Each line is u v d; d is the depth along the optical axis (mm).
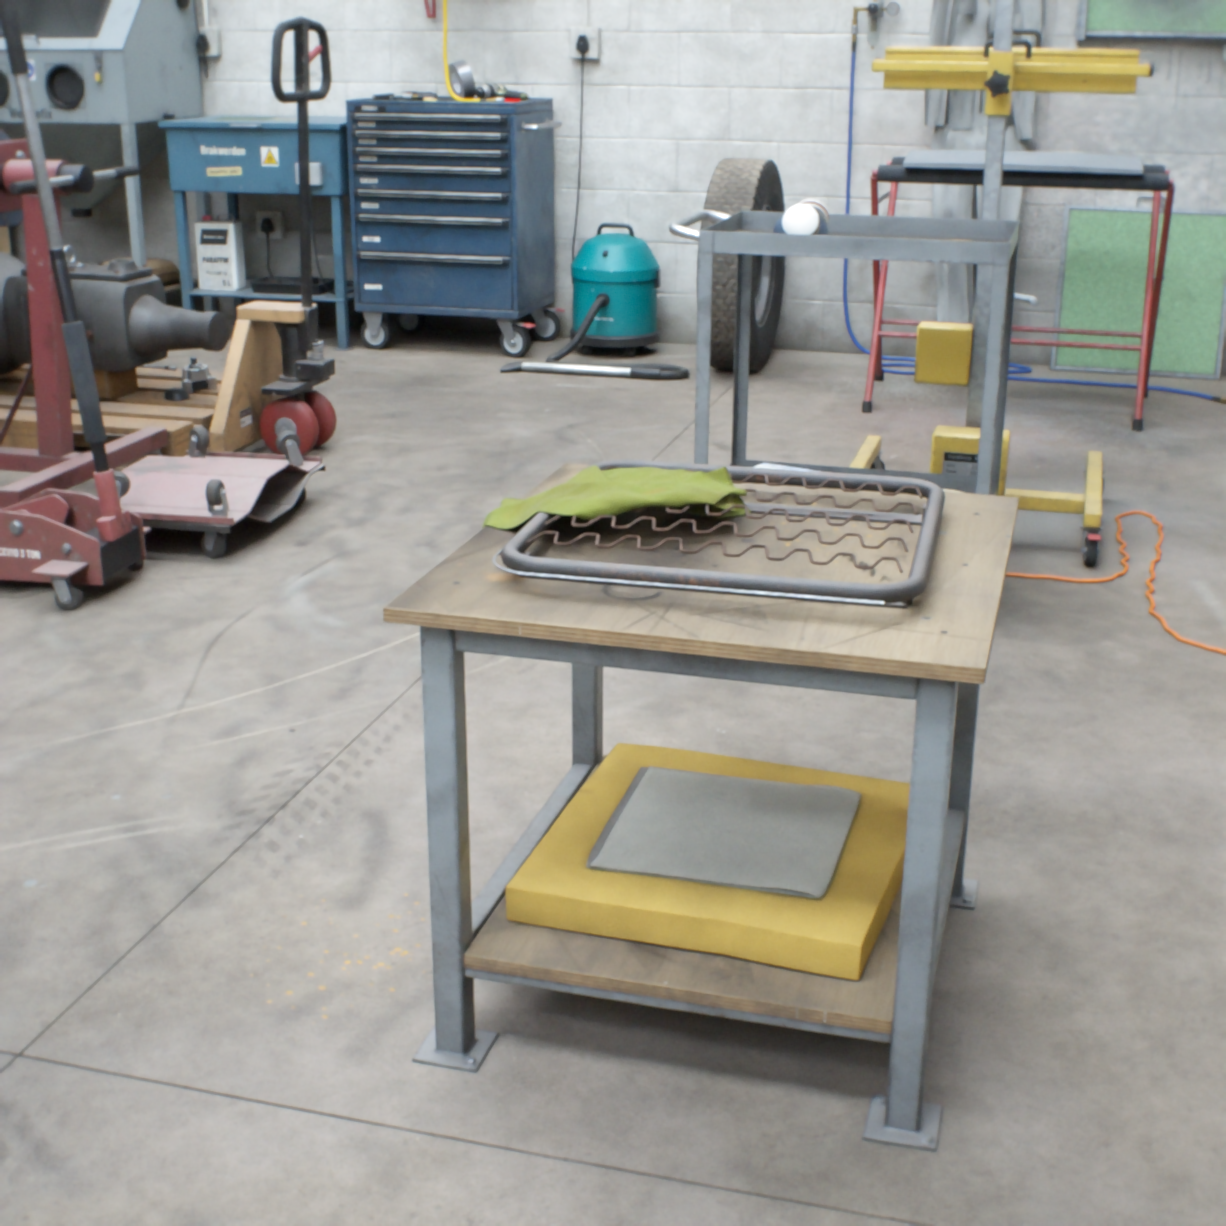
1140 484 4703
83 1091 1995
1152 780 2844
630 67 6441
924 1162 1880
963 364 3989
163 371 5436
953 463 3982
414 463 4881
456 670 1900
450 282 6384
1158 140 6011
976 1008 2178
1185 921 2392
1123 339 6185
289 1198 1816
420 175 6277
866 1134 1920
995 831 2661
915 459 4958
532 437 5196
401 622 1852
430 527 4259
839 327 6550
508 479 4713
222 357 6434
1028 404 5699
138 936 2339
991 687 3244
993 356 3314
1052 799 2772
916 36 6121
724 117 6405
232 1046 2088
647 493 2104
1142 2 5805
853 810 2259
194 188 6517
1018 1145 1908
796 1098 1993
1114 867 2547
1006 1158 1886
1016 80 4105
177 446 4674
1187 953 2309
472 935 2064
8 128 6581
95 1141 1905
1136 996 2205
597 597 1887
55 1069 2037
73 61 6394
